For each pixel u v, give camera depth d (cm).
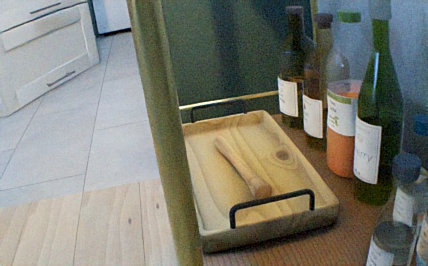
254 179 61.2
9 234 91.8
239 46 91.4
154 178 104.9
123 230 87.5
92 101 168.4
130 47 254.5
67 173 114.9
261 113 83.1
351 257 47.5
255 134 80.0
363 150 52.4
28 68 182.1
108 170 112.5
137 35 19.8
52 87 198.3
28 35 177.6
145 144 123.2
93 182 107.9
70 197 102.9
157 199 96.2
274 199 50.3
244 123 83.7
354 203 56.9
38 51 186.3
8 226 95.0
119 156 118.9
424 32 49.6
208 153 76.1
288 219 52.1
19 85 178.4
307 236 52.8
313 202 51.3
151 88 21.0
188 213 24.9
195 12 86.6
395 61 60.7
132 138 128.5
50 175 115.5
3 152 137.5
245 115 82.9
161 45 20.1
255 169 68.6
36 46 184.5
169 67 20.8
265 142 76.5
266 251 51.9
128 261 78.4
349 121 57.9
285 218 51.9
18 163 126.8
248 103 98.4
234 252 52.8
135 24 19.5
